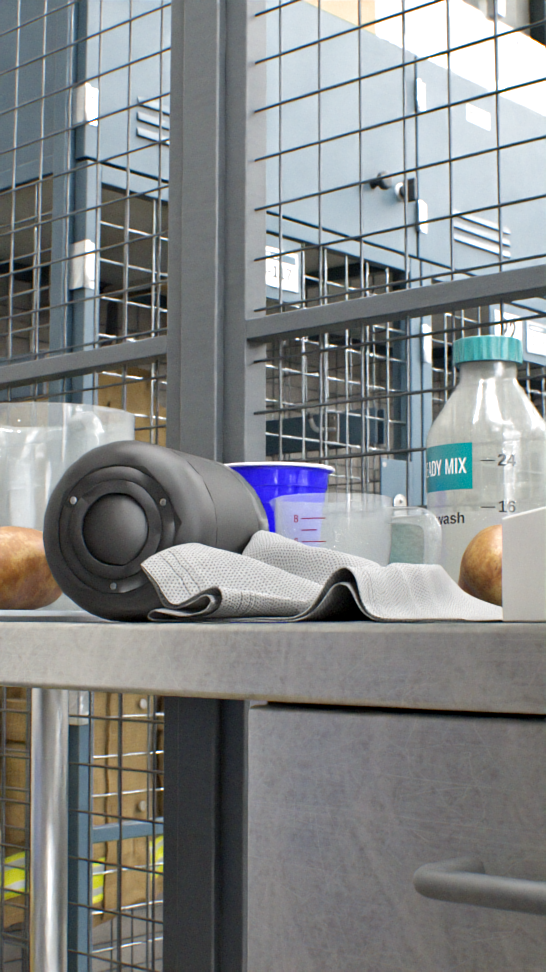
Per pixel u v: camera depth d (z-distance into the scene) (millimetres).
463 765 591
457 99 2519
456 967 586
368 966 616
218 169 1420
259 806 665
